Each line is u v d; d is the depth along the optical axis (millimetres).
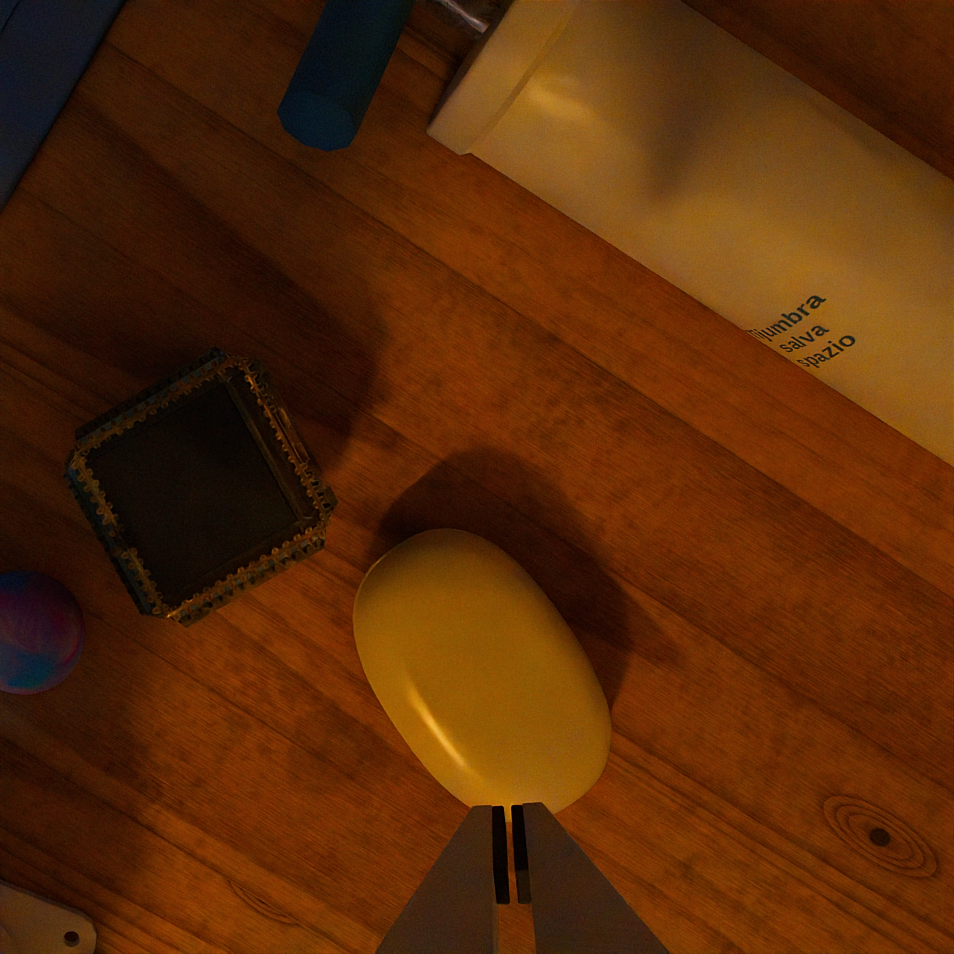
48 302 365
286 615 375
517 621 342
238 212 360
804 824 378
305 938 387
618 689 374
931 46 349
